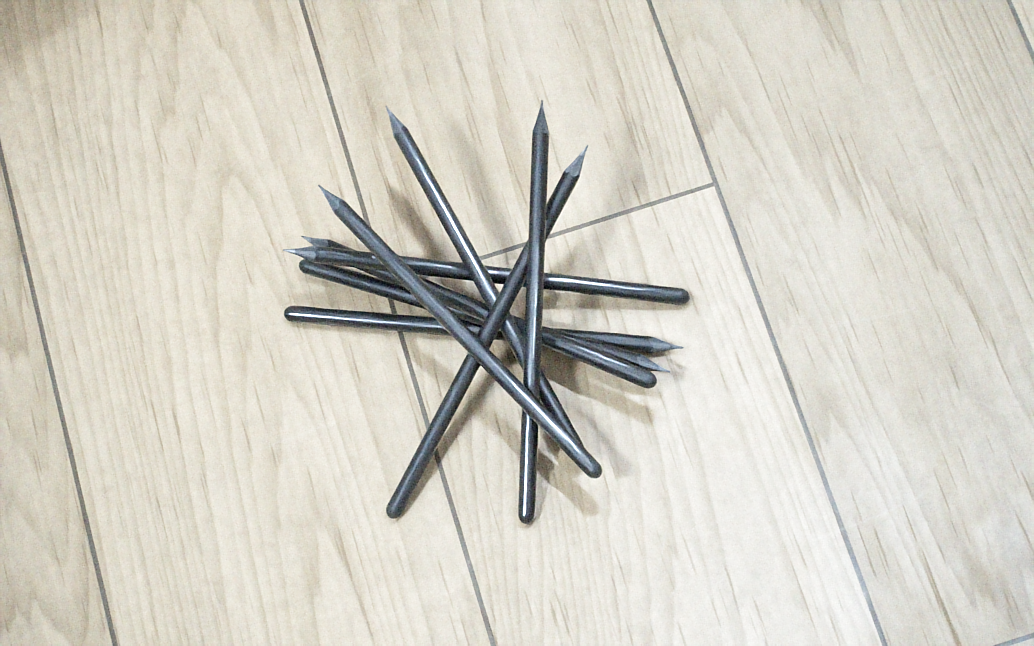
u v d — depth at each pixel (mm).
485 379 1231
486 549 1197
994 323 1214
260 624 1194
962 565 1169
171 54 1322
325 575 1200
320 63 1311
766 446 1202
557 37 1301
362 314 1244
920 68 1272
